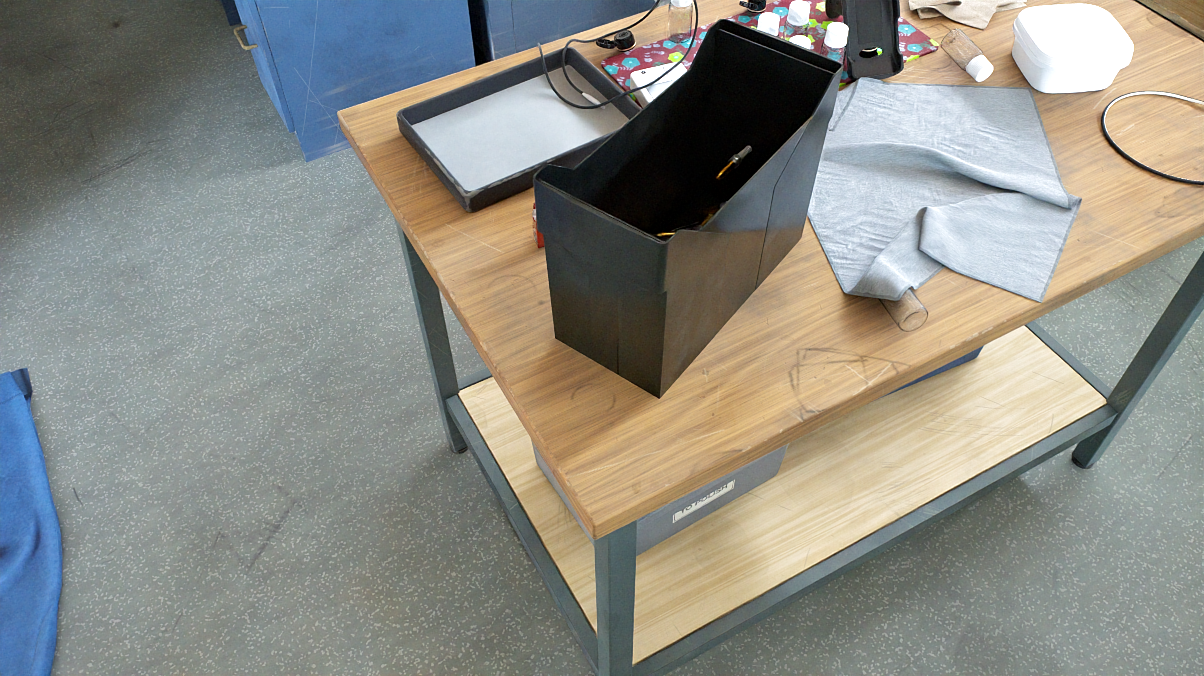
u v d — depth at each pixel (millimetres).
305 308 2366
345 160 2717
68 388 2222
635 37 1569
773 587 1673
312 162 2714
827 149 1368
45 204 2621
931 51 1526
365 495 2029
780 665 1786
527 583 1897
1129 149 1373
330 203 2605
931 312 1185
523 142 1393
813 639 1816
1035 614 1840
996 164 1355
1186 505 1983
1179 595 1860
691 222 1287
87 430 2146
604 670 1491
